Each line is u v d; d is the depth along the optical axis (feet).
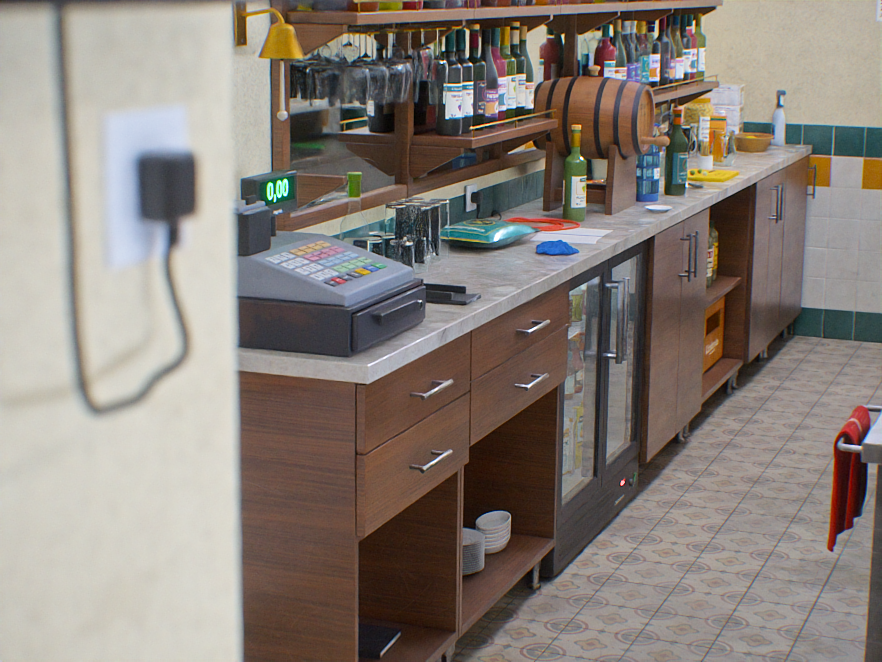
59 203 2.872
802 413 22.886
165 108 3.151
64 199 2.514
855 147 26.936
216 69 3.328
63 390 2.931
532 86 18.112
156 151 3.067
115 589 3.144
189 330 3.149
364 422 11.603
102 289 3.018
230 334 3.474
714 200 20.941
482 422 13.813
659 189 21.255
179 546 3.353
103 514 3.084
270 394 11.828
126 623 3.191
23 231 2.784
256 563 12.129
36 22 2.768
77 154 2.910
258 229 12.055
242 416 11.945
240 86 13.267
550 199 19.122
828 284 27.498
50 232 2.855
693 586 16.330
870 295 27.282
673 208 19.517
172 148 3.122
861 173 26.977
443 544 13.759
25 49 2.747
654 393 19.062
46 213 2.840
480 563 15.123
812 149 27.191
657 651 14.743
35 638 2.916
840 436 10.938
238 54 13.193
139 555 3.214
